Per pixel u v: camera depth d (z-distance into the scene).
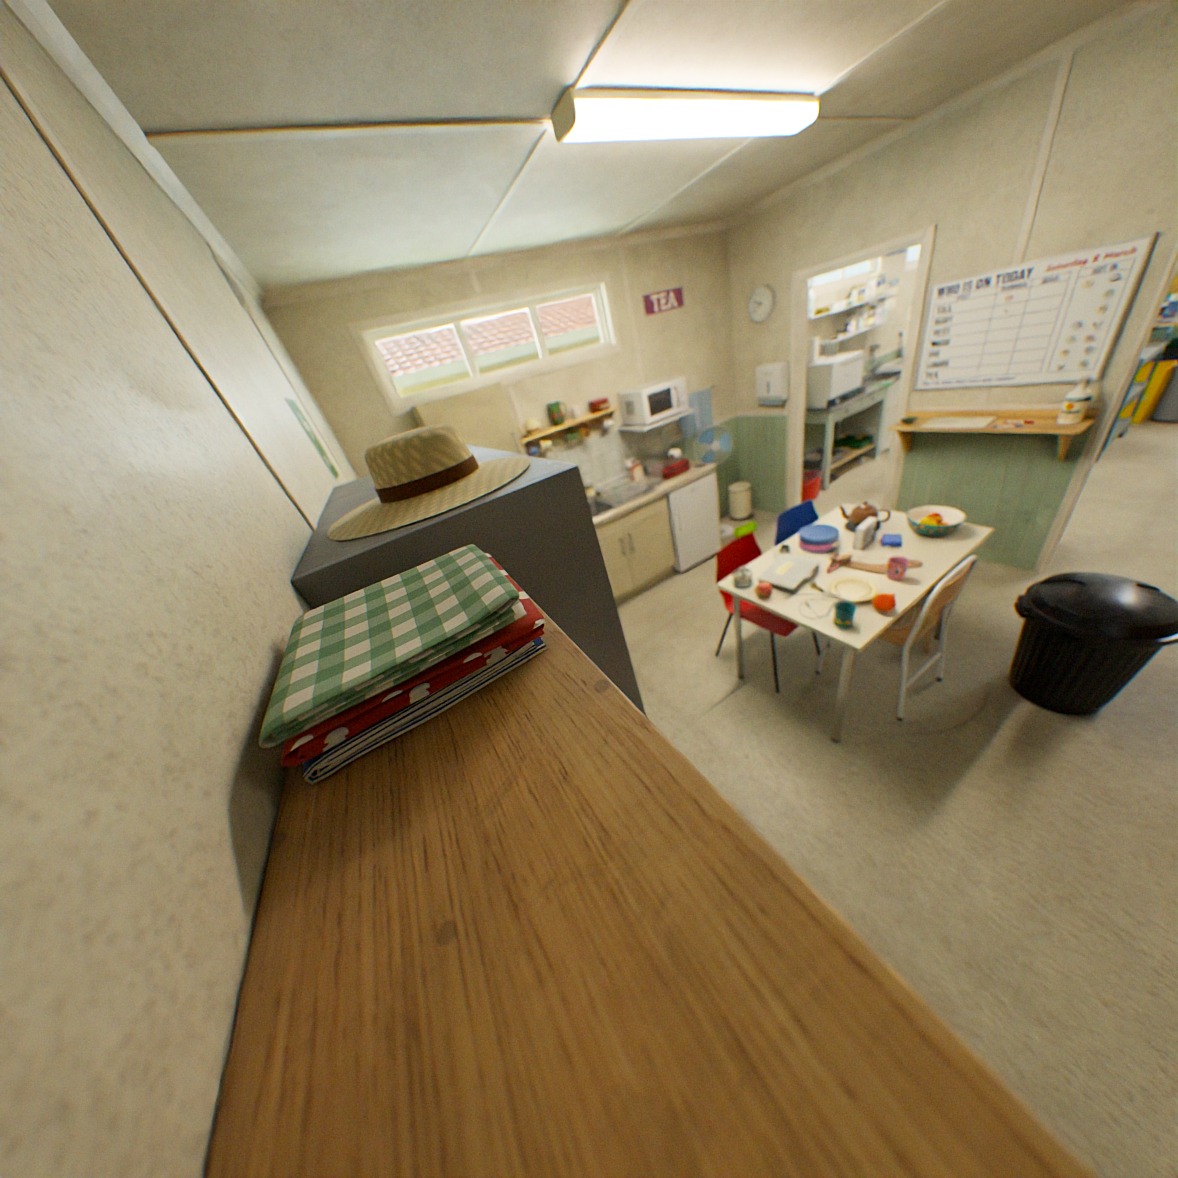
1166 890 1.199
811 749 1.892
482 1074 0.132
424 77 0.923
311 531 0.697
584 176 1.673
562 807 0.208
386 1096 0.132
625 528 3.011
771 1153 0.105
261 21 0.692
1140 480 3.043
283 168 1.091
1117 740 1.587
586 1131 0.116
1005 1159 0.096
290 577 0.490
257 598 0.380
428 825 0.217
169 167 0.962
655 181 1.940
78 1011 0.121
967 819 1.497
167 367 0.454
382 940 0.174
